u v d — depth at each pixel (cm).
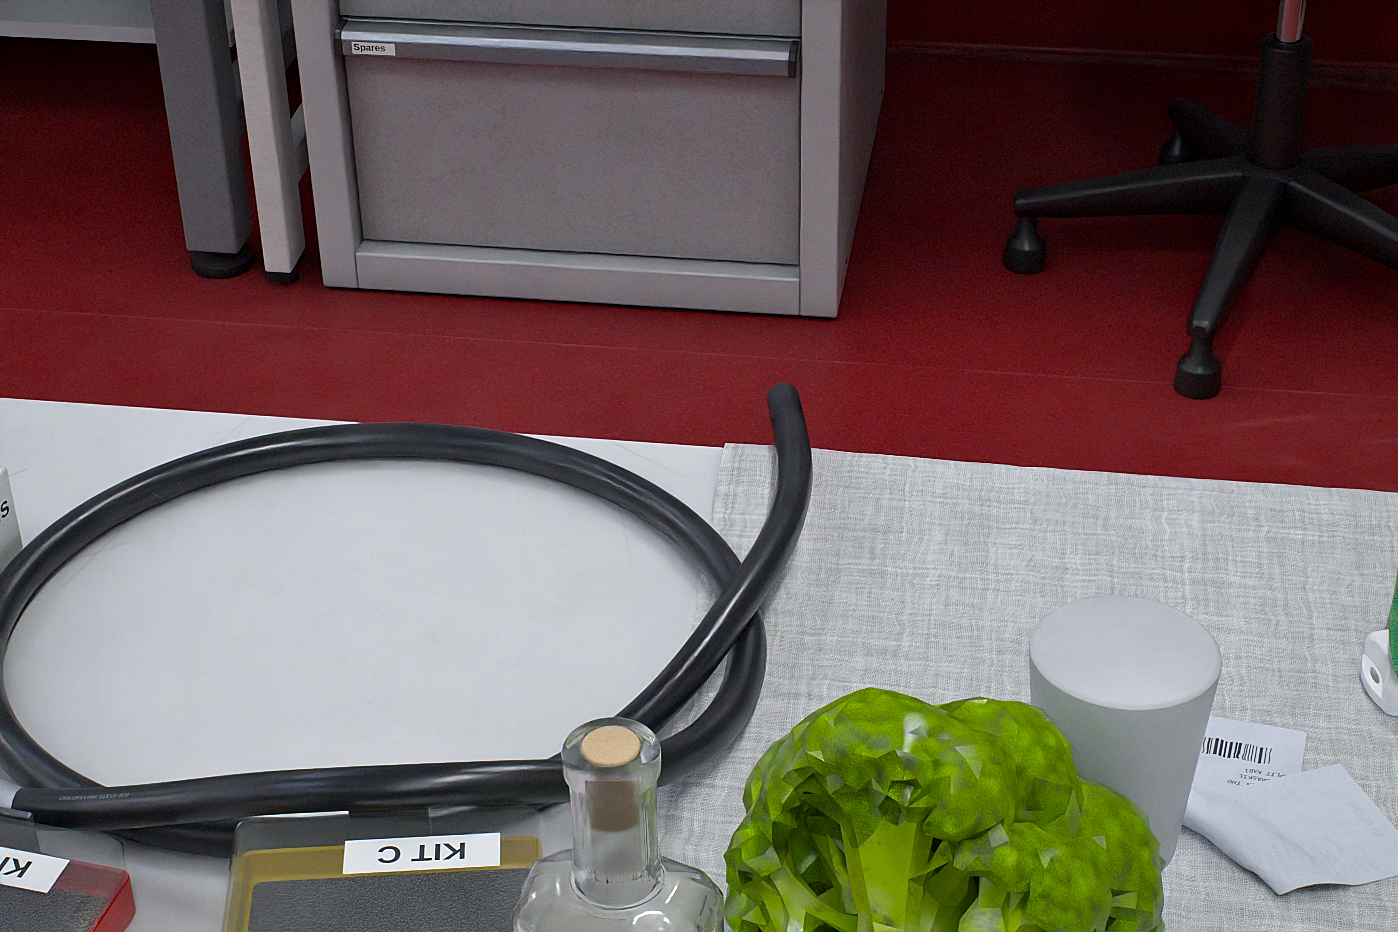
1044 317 268.0
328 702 97.1
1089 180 271.7
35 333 268.6
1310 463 244.0
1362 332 264.4
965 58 322.8
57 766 91.9
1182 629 82.1
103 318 271.0
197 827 89.1
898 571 103.5
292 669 98.9
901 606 101.5
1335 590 101.9
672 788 92.5
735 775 93.0
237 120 272.7
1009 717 74.6
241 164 275.0
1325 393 254.6
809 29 249.6
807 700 96.6
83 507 105.8
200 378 260.4
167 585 103.7
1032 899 71.8
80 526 105.1
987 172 296.2
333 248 272.0
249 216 279.0
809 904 76.7
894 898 74.0
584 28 256.3
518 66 259.3
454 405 255.3
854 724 73.2
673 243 268.2
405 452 110.6
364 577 103.9
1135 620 82.5
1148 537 105.2
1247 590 102.0
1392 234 259.3
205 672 98.8
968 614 101.0
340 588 103.3
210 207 273.3
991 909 73.0
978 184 293.7
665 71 257.2
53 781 91.3
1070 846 72.9
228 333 268.0
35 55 328.2
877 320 268.1
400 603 102.4
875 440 248.6
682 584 103.2
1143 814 76.0
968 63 321.6
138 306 273.1
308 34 258.2
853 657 98.8
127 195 294.9
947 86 316.0
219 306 272.8
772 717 95.8
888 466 109.6
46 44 331.0
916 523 106.3
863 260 279.0
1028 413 252.3
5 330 269.3
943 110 310.3
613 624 101.0
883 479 108.8
